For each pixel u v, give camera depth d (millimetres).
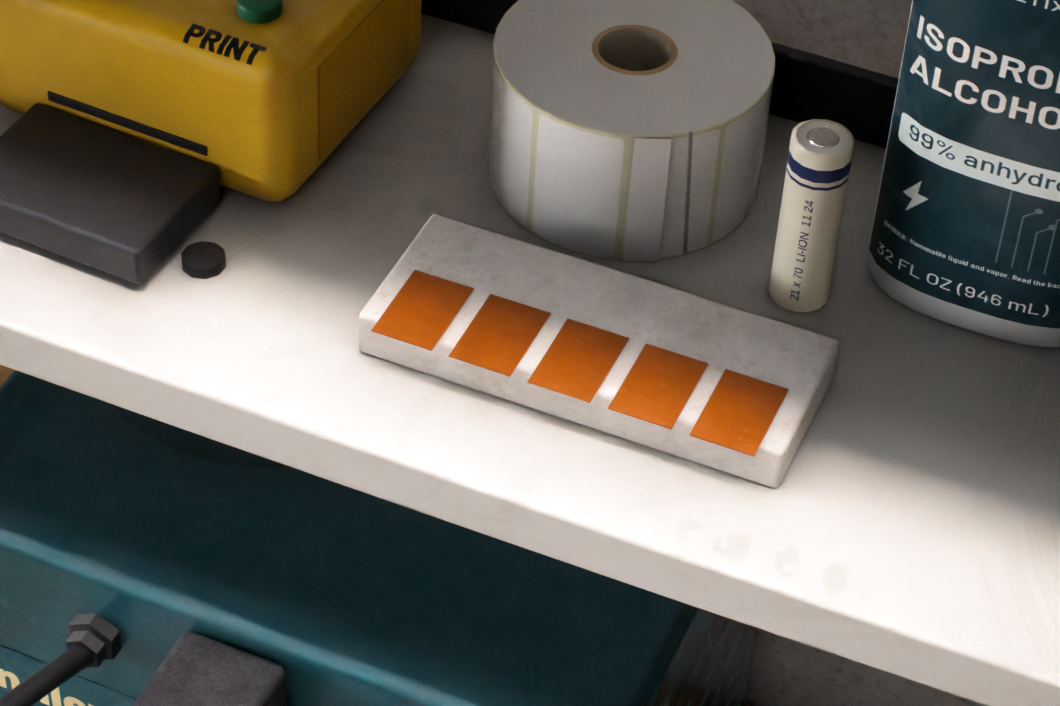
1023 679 762
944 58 804
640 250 886
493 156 905
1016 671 761
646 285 854
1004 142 812
